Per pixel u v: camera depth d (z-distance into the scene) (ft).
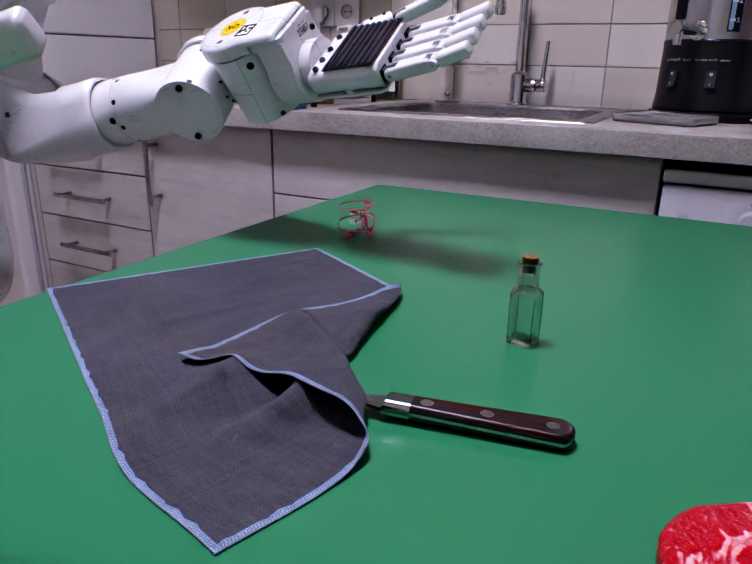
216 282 1.885
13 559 0.827
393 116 4.003
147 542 0.864
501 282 1.941
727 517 0.848
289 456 1.055
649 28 4.926
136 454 1.052
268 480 0.993
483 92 5.679
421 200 3.103
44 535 0.872
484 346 1.495
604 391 1.294
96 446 1.078
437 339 1.529
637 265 2.134
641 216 2.853
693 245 2.393
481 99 5.705
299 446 1.084
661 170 3.479
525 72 5.243
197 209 5.152
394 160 4.203
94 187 5.665
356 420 1.143
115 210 5.619
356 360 1.413
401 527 0.903
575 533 0.895
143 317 1.618
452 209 2.920
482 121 3.757
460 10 5.569
